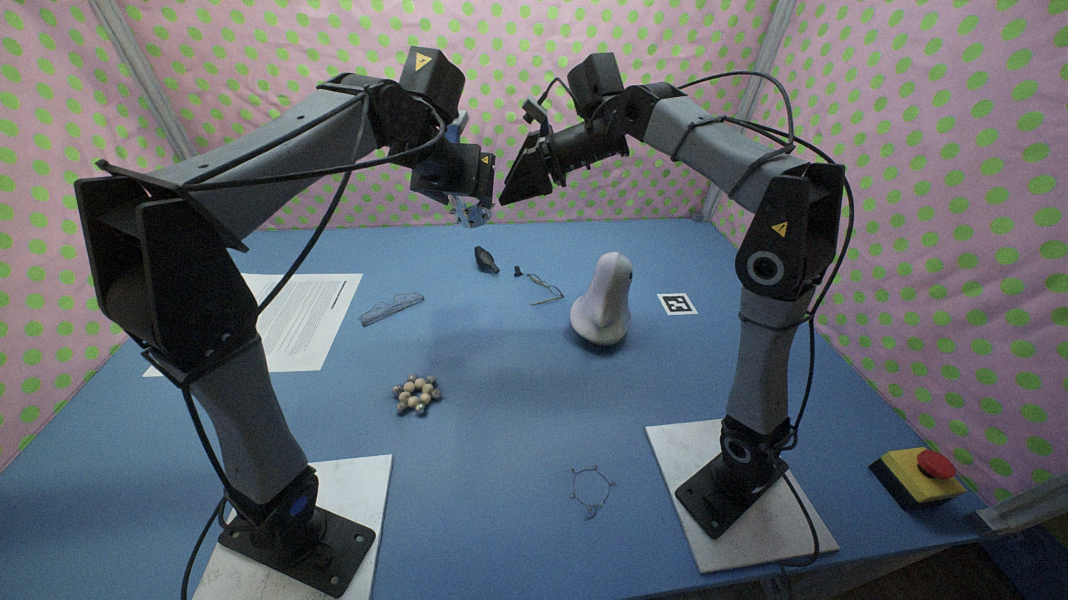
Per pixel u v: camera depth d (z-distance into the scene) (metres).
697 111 0.439
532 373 0.731
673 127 0.429
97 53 0.722
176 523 0.510
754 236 0.382
